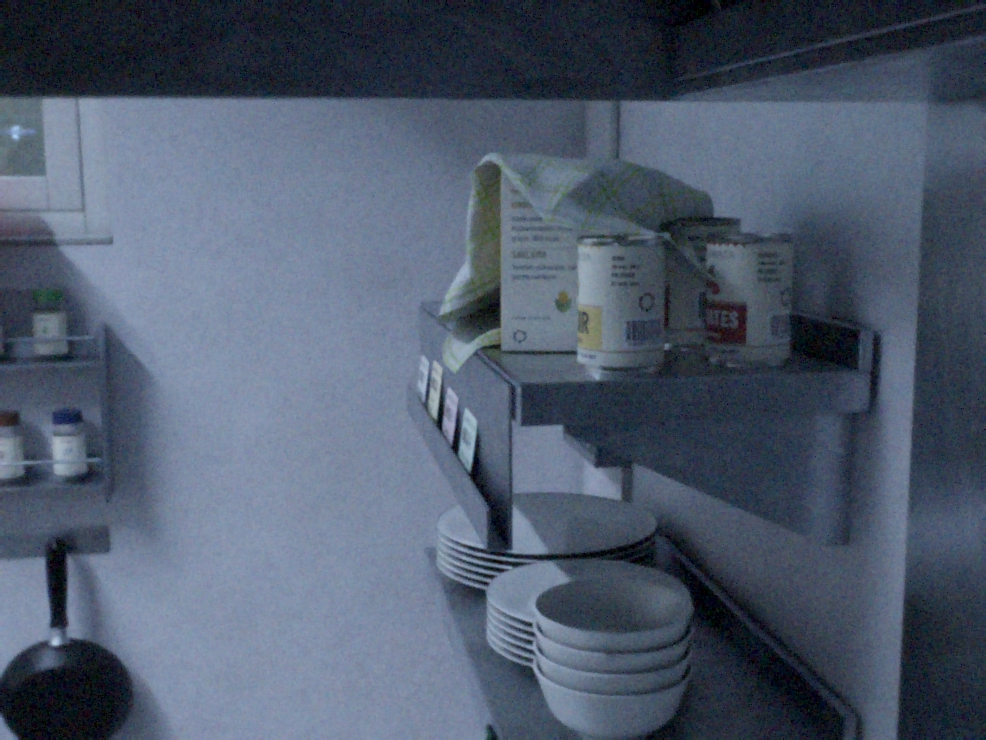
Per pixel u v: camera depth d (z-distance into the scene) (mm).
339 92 828
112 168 1822
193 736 1975
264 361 1903
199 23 806
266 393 1911
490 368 1062
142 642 1938
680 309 1124
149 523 1911
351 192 1886
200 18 806
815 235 1117
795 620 1189
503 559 1398
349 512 1962
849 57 597
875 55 571
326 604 1979
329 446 1940
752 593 1297
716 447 1022
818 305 1116
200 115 1832
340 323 1914
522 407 958
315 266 1894
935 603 923
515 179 1073
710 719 1122
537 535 1506
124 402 1877
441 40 834
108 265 1842
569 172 1072
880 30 566
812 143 1117
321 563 1967
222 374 1895
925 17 526
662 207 1103
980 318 851
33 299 1782
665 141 1537
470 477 1187
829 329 1054
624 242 982
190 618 1945
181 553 1927
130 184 1830
